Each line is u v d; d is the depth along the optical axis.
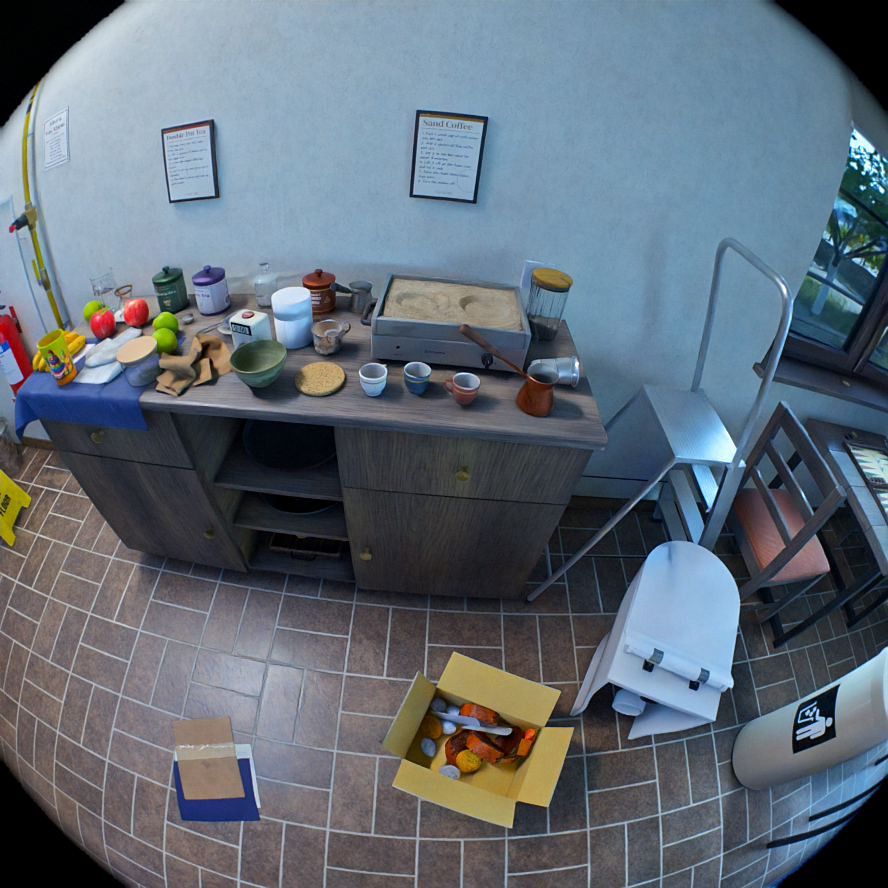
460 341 0.908
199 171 0.878
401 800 1.001
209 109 0.765
